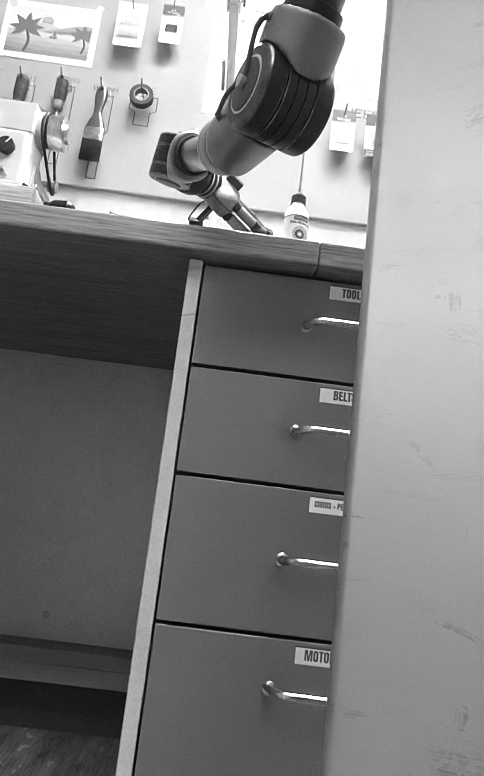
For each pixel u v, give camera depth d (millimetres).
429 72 272
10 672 1416
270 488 852
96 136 1632
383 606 230
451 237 250
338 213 1674
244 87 737
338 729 228
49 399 1538
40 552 1468
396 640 225
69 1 1762
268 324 896
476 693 209
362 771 221
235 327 893
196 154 923
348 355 892
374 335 256
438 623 220
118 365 1562
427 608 222
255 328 894
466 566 219
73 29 1744
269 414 871
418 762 213
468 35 267
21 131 1070
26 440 1516
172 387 872
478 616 214
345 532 244
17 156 1058
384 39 289
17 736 1351
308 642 817
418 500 232
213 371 879
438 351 242
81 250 930
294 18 701
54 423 1527
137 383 1555
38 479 1500
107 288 1070
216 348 886
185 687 799
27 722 1415
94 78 1719
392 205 266
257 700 800
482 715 207
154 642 808
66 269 1009
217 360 883
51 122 1085
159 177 1054
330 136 1671
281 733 794
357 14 1814
